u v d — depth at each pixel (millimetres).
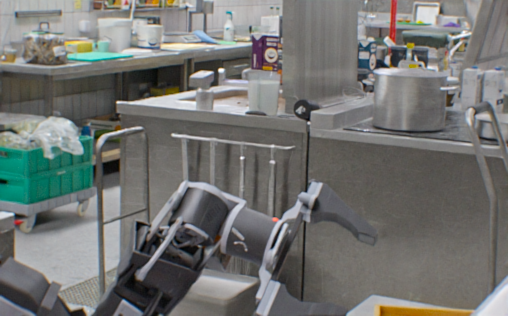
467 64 5729
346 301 4318
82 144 6362
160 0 8973
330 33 4944
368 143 4179
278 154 4436
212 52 8553
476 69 4972
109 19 8098
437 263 4124
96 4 8201
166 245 1169
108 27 7888
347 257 4288
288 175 4430
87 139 6388
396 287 4213
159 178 4710
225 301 4062
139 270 1199
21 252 5634
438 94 4228
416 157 4100
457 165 4033
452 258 4095
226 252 1191
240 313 4201
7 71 6828
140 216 4783
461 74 5751
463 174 4028
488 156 3976
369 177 4197
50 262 5466
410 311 1849
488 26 5691
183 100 5043
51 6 7796
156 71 9202
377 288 4250
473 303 4083
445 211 4080
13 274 1264
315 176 4299
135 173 4762
